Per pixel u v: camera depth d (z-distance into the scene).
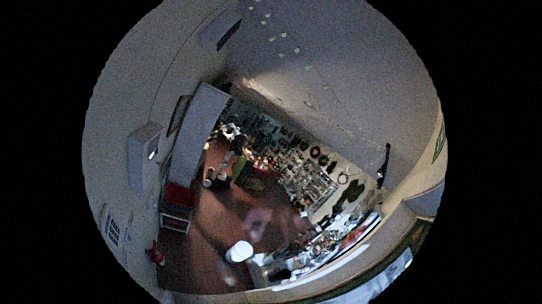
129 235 0.190
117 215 0.146
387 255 0.218
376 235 0.370
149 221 0.598
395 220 0.310
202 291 0.575
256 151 6.323
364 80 0.403
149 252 0.387
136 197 0.355
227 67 1.774
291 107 2.275
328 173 3.641
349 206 2.680
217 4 0.169
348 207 2.692
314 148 4.512
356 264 0.355
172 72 0.335
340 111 0.980
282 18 0.315
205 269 0.917
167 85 0.363
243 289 0.859
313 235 2.832
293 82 1.086
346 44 0.280
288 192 4.407
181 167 1.228
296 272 1.121
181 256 0.882
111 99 0.080
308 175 3.979
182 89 0.588
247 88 3.030
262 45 0.666
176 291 0.356
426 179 0.100
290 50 0.581
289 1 0.184
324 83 0.738
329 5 0.124
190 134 1.107
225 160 2.517
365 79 0.390
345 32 0.219
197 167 2.238
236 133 2.087
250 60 1.064
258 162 3.579
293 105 2.024
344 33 0.227
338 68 0.478
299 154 4.814
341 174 3.251
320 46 0.400
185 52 0.316
